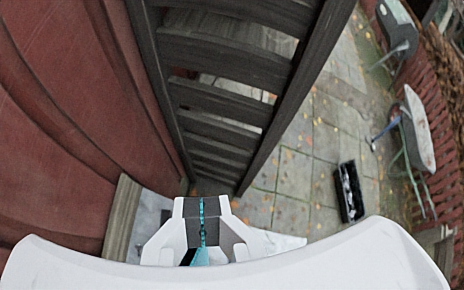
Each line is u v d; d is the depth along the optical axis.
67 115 0.208
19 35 0.069
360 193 1.302
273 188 1.409
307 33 0.268
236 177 1.031
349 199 1.407
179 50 0.383
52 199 0.180
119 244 0.393
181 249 0.080
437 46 1.013
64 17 0.144
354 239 0.055
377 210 1.386
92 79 0.253
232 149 0.758
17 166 0.101
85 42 0.209
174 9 0.439
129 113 0.414
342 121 1.703
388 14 1.476
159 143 0.704
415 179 1.371
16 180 0.098
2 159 0.070
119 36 0.298
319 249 0.054
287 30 0.278
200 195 1.349
